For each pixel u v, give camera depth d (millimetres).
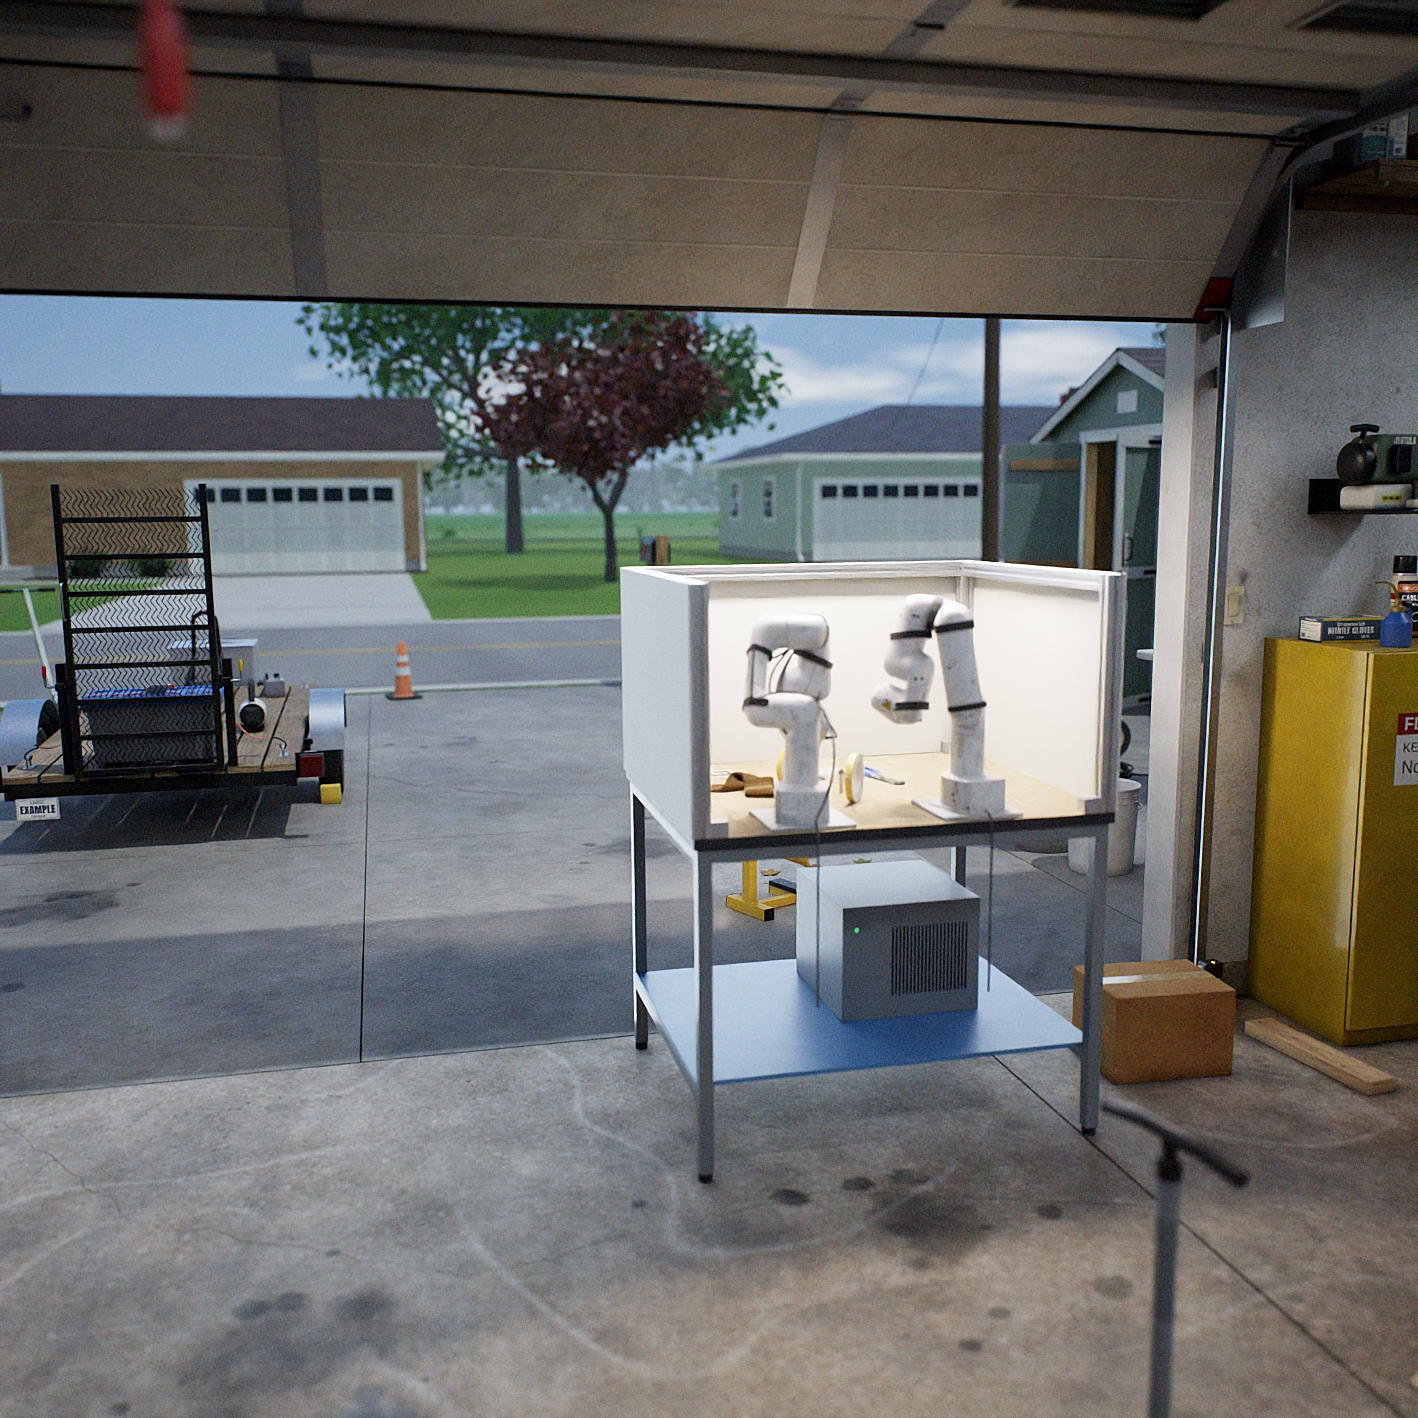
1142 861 5812
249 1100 3537
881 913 3408
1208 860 4029
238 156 3005
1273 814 4066
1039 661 3511
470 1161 3194
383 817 6782
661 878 5617
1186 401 3941
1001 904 5206
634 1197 3020
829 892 3521
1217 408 3867
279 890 5494
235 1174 3143
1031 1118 3390
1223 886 4163
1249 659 4072
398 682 11031
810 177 3295
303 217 3130
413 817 6775
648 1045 3873
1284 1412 2288
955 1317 2563
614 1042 3897
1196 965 3791
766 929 4926
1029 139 3331
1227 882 4165
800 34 2714
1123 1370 2403
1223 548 3882
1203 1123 3355
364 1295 2654
